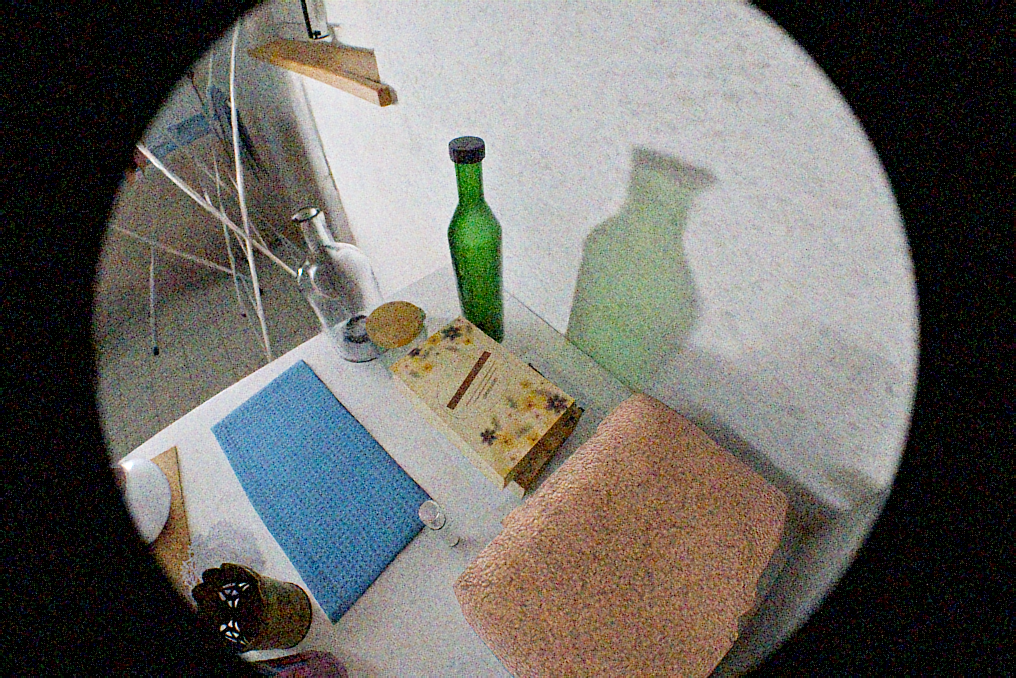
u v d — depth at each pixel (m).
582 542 0.229
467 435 0.343
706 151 0.243
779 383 0.293
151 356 1.644
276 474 0.394
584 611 0.203
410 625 0.308
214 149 1.250
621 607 0.203
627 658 0.185
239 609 0.284
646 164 0.286
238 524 0.361
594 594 0.208
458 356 0.402
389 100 0.535
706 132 0.235
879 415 0.229
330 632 0.301
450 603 0.320
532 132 0.362
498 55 0.336
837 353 0.239
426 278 0.606
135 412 1.435
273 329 1.739
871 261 0.192
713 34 0.194
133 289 1.759
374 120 0.624
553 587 0.212
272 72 0.981
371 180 0.798
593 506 0.244
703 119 0.232
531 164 0.389
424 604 0.319
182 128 1.344
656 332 0.380
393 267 1.036
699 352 0.348
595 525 0.236
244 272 2.032
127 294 1.744
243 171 1.864
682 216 0.287
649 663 0.182
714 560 0.218
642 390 0.450
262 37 1.014
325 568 0.333
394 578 0.334
